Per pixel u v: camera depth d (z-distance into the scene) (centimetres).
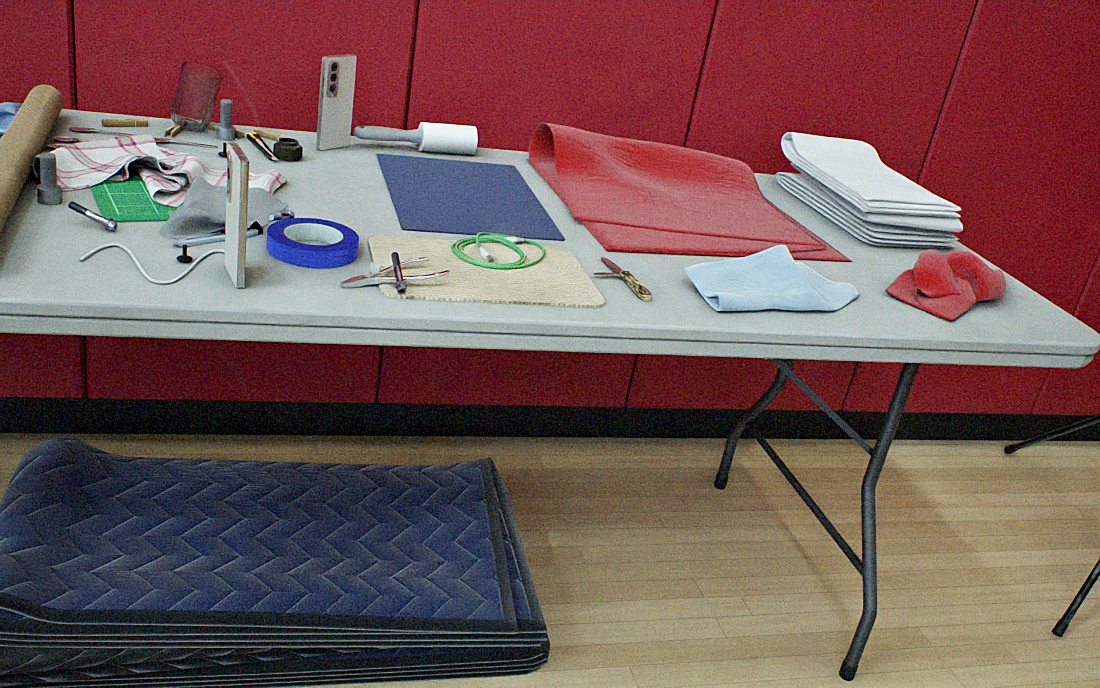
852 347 147.5
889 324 151.7
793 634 201.2
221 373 217.2
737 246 169.8
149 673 160.8
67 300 116.2
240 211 121.5
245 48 188.5
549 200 176.7
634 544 218.6
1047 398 281.5
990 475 272.0
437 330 129.4
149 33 183.3
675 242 166.5
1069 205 252.5
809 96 221.3
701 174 198.0
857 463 265.8
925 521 246.3
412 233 152.2
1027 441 276.5
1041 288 262.7
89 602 159.2
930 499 255.8
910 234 186.9
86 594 160.7
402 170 177.0
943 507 253.4
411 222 155.4
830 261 172.8
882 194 183.1
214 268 130.0
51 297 116.0
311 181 165.1
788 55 215.7
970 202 244.7
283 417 231.1
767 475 253.0
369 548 184.5
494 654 176.9
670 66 210.4
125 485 188.3
